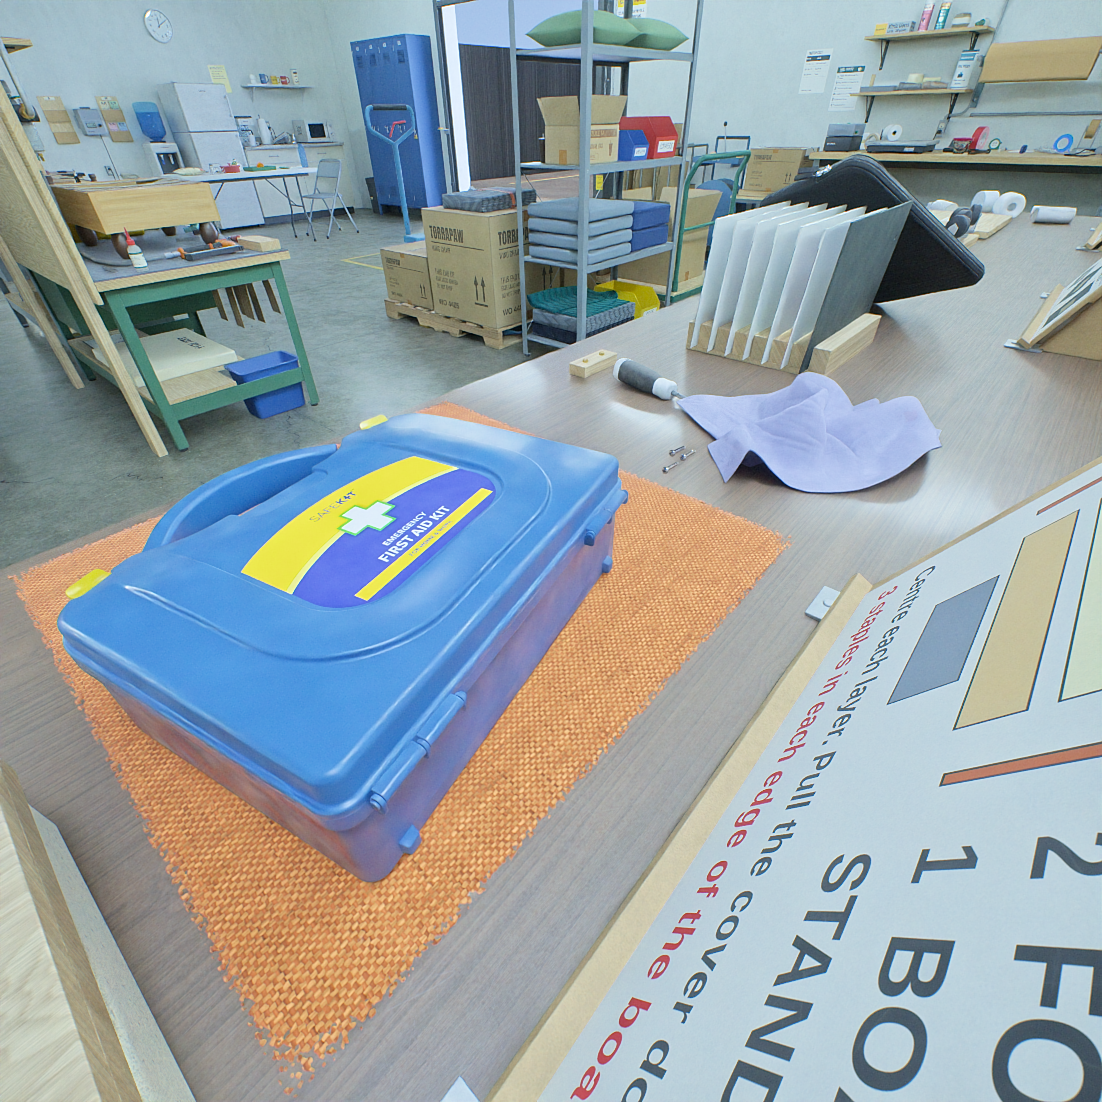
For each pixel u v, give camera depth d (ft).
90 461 8.018
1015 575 0.865
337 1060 0.748
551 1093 0.671
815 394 1.928
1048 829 0.456
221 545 1.118
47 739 1.147
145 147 22.722
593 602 1.435
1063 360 2.756
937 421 2.243
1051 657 0.635
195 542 1.138
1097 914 0.375
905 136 14.670
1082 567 0.740
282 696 0.814
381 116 24.988
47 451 8.287
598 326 10.444
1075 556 0.776
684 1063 0.547
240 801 1.030
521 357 11.183
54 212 6.140
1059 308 3.023
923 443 1.879
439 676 0.872
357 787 0.759
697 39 9.164
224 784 1.018
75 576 1.552
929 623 0.958
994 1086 0.339
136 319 9.489
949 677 0.765
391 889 0.908
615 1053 0.641
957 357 2.814
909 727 0.738
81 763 1.102
